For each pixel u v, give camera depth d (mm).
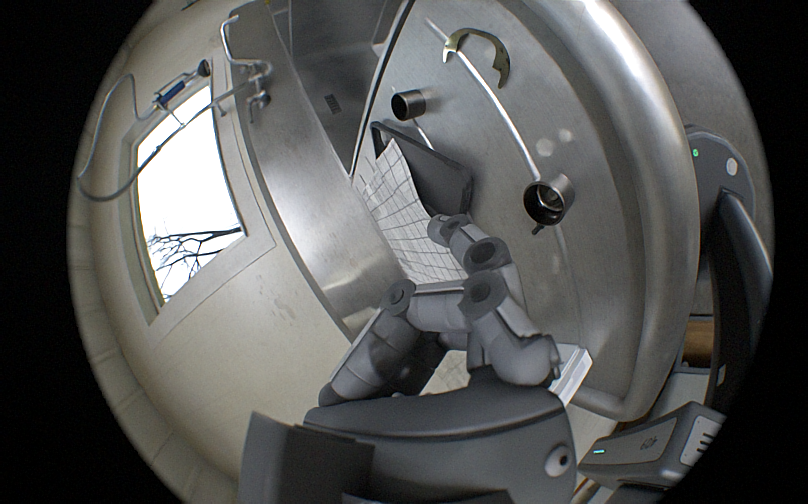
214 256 476
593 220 95
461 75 114
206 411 272
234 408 346
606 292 103
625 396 94
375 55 576
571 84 65
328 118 507
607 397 115
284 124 487
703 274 192
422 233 316
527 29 60
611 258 92
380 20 442
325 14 321
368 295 559
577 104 69
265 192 474
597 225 94
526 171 121
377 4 367
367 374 50
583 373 125
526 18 55
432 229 105
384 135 251
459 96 128
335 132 515
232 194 449
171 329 282
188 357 302
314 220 517
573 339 149
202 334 356
